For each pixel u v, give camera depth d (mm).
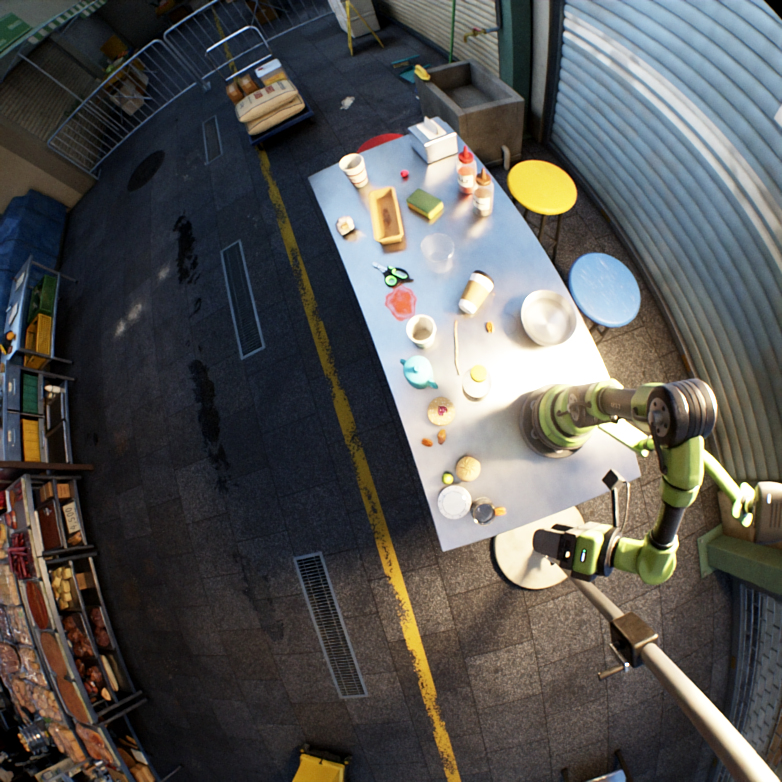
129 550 2491
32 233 3142
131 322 2750
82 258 3362
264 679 1974
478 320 841
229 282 2383
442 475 836
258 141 2336
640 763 1000
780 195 329
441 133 827
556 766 1244
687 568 1199
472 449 818
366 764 1663
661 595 1242
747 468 935
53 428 2802
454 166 898
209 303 2426
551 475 744
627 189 1211
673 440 238
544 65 1075
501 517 775
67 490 2667
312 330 2101
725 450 1108
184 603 2247
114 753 1686
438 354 869
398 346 907
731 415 1026
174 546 2316
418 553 1759
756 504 247
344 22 2244
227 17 3694
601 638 1339
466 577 1658
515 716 1426
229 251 2429
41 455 2405
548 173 1061
